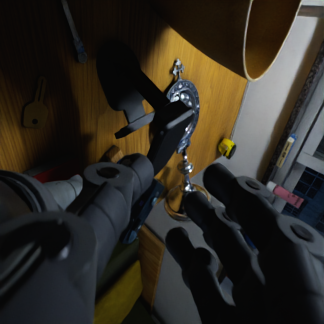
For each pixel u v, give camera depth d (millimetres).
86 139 291
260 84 689
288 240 68
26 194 109
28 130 228
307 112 720
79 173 283
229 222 108
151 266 1409
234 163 837
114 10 247
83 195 66
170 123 221
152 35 304
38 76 215
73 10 214
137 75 243
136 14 271
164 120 222
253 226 82
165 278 1443
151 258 1377
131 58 259
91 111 279
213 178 103
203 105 510
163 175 501
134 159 95
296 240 68
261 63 267
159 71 346
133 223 355
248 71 257
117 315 1206
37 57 207
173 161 511
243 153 799
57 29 210
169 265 1362
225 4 177
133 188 82
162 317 1647
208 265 111
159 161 277
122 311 1233
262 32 278
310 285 53
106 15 242
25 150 235
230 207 97
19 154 232
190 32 230
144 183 91
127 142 357
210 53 231
